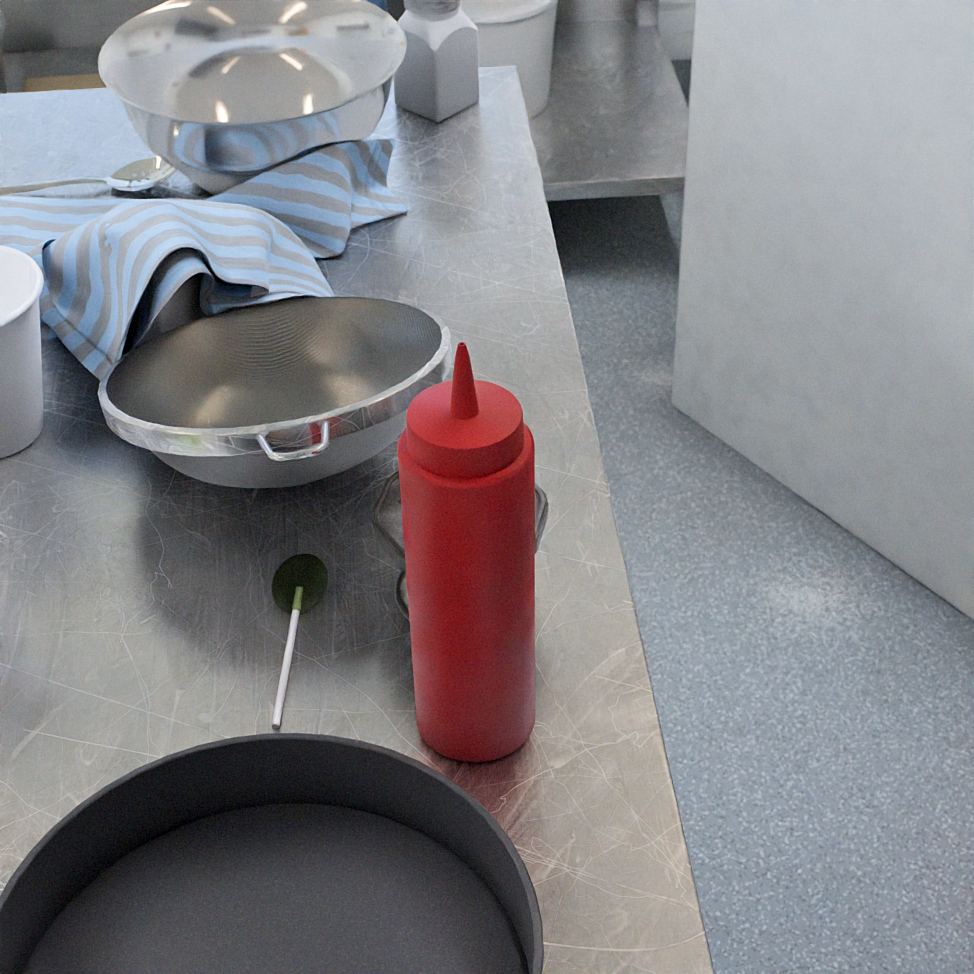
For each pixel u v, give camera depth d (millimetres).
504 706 755
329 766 738
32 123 1244
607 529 896
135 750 784
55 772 775
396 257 1099
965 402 1970
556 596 858
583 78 2801
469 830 712
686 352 2375
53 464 944
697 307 2314
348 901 711
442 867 724
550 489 921
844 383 2129
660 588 2166
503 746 771
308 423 823
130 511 912
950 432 2010
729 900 1802
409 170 1184
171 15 1182
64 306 962
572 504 911
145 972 686
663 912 712
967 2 1740
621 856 734
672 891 720
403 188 1166
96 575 875
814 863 1837
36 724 797
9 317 887
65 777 773
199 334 970
